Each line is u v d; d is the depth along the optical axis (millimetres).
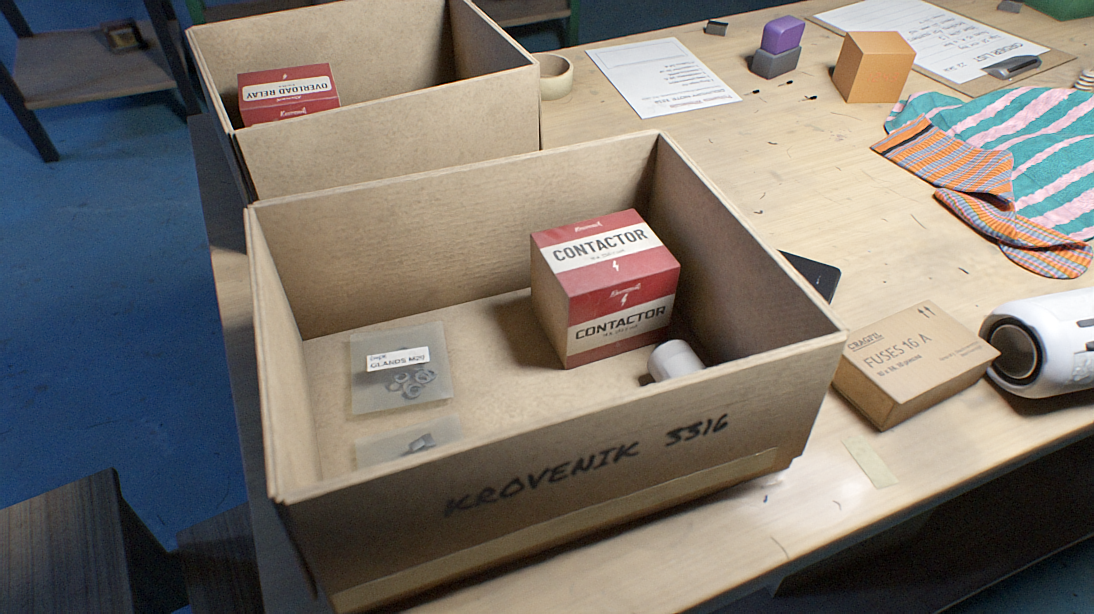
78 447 1538
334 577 399
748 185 804
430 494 381
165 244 2028
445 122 693
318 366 598
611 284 543
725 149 858
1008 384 578
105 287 1898
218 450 1534
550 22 3170
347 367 597
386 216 559
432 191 558
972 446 552
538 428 377
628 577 473
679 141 871
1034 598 1325
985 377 602
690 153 852
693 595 465
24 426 1577
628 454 425
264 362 408
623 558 482
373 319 629
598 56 1032
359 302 610
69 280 1916
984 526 1217
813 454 545
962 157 822
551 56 974
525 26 3137
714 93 954
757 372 416
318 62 838
